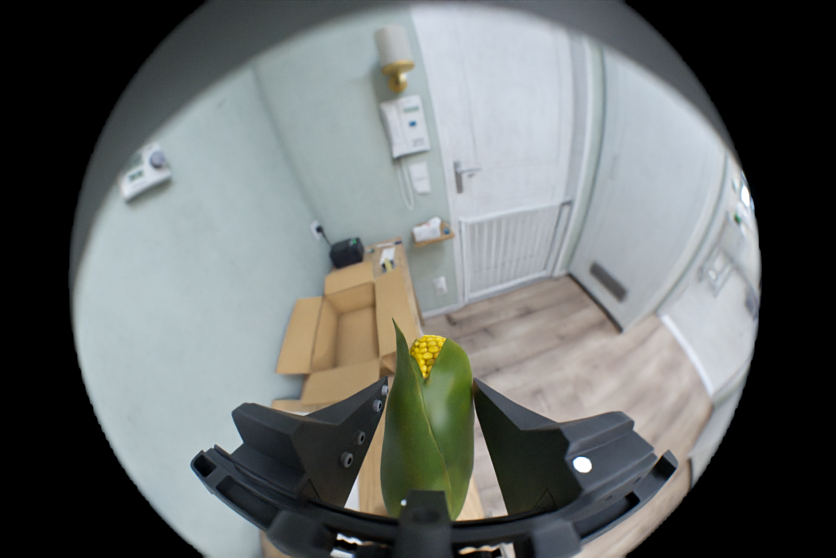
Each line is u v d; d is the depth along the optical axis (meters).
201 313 0.238
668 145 0.301
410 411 0.084
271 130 0.529
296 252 0.644
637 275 0.741
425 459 0.070
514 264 1.345
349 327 0.597
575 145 0.801
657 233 0.548
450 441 0.077
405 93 0.568
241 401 0.263
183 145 0.183
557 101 0.652
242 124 0.367
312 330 0.466
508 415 0.060
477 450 0.766
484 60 0.533
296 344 0.426
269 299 0.453
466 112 0.714
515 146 0.838
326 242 0.936
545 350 1.074
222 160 0.311
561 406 0.791
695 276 0.818
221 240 0.316
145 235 0.130
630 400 0.615
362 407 0.072
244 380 0.293
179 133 0.162
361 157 0.721
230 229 0.347
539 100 0.658
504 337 1.236
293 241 0.636
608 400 0.689
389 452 0.080
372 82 0.519
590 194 0.966
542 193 1.051
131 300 0.098
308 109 0.538
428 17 0.381
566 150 0.848
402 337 0.110
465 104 0.687
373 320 0.598
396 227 0.979
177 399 0.135
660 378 0.576
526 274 1.549
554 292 1.387
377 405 0.082
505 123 0.752
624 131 0.518
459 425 0.082
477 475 0.666
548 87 0.601
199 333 0.223
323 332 0.499
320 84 0.482
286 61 0.376
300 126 0.575
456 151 0.840
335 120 0.595
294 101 0.500
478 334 1.309
